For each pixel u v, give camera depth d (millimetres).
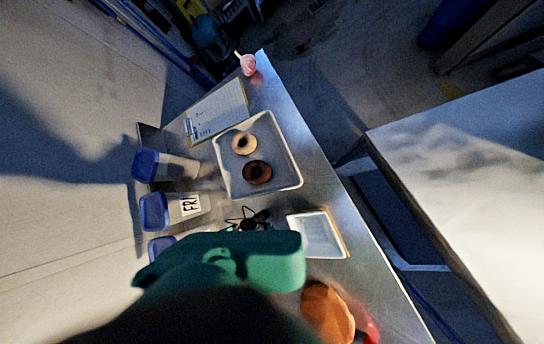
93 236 290
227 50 1250
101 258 285
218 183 388
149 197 314
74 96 373
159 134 533
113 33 590
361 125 977
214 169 398
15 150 258
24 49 332
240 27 1576
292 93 1236
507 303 157
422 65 844
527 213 154
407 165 203
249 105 350
